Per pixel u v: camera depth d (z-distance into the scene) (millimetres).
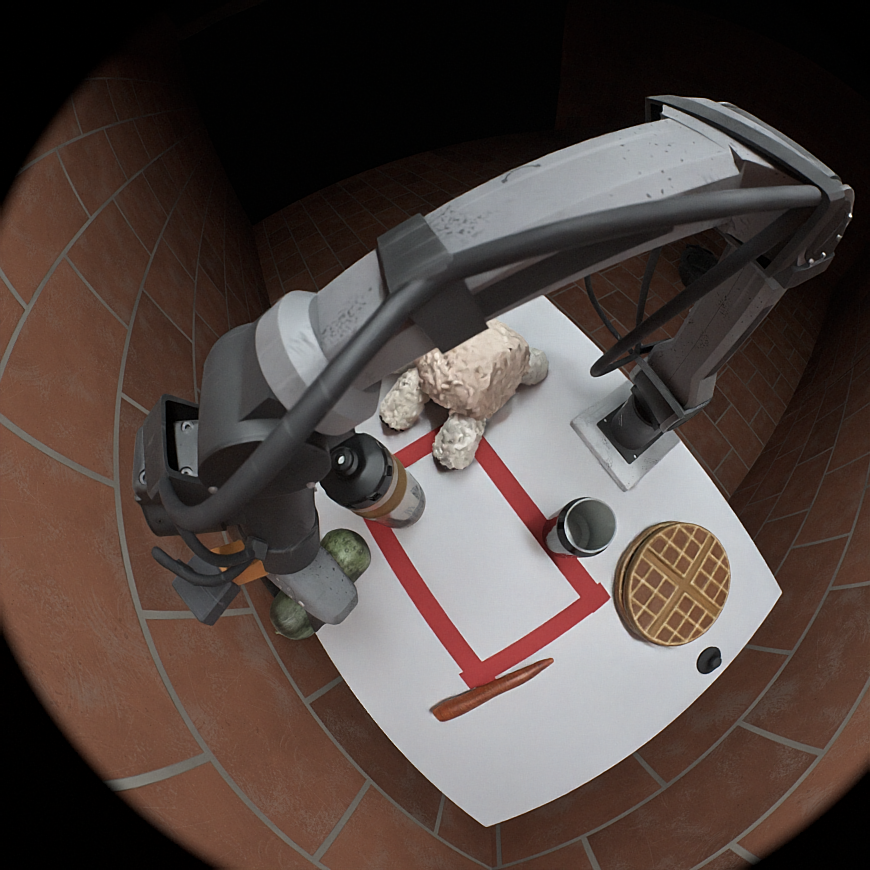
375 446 271
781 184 55
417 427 484
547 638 355
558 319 569
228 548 159
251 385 89
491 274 81
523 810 220
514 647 352
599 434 457
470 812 221
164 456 91
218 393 90
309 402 61
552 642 353
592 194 72
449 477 451
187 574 108
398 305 69
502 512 430
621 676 323
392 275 73
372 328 66
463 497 439
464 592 385
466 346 360
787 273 99
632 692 310
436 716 289
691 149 65
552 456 462
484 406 380
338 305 93
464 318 88
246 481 57
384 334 68
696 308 226
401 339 90
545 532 384
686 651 327
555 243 63
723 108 70
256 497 119
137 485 90
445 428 411
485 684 321
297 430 60
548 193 76
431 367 376
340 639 352
